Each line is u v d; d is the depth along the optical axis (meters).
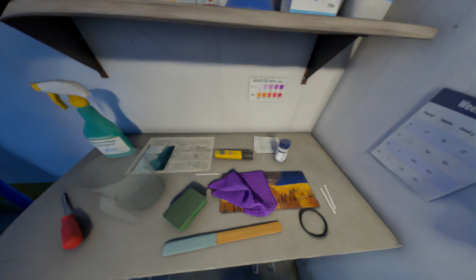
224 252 0.289
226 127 0.617
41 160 0.667
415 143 0.296
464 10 0.221
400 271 0.330
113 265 0.265
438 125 0.262
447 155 0.252
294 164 0.498
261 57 0.424
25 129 0.535
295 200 0.386
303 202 0.383
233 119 0.588
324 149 0.586
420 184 0.290
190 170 0.450
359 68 0.423
